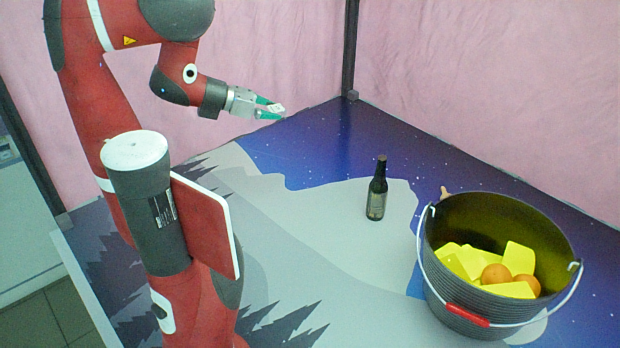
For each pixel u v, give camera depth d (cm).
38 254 203.9
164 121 137.5
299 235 122.6
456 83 149.5
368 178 144.4
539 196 138.1
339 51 180.3
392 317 101.3
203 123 148.8
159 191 53.3
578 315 102.0
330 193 137.8
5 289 200.1
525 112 134.7
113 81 64.2
